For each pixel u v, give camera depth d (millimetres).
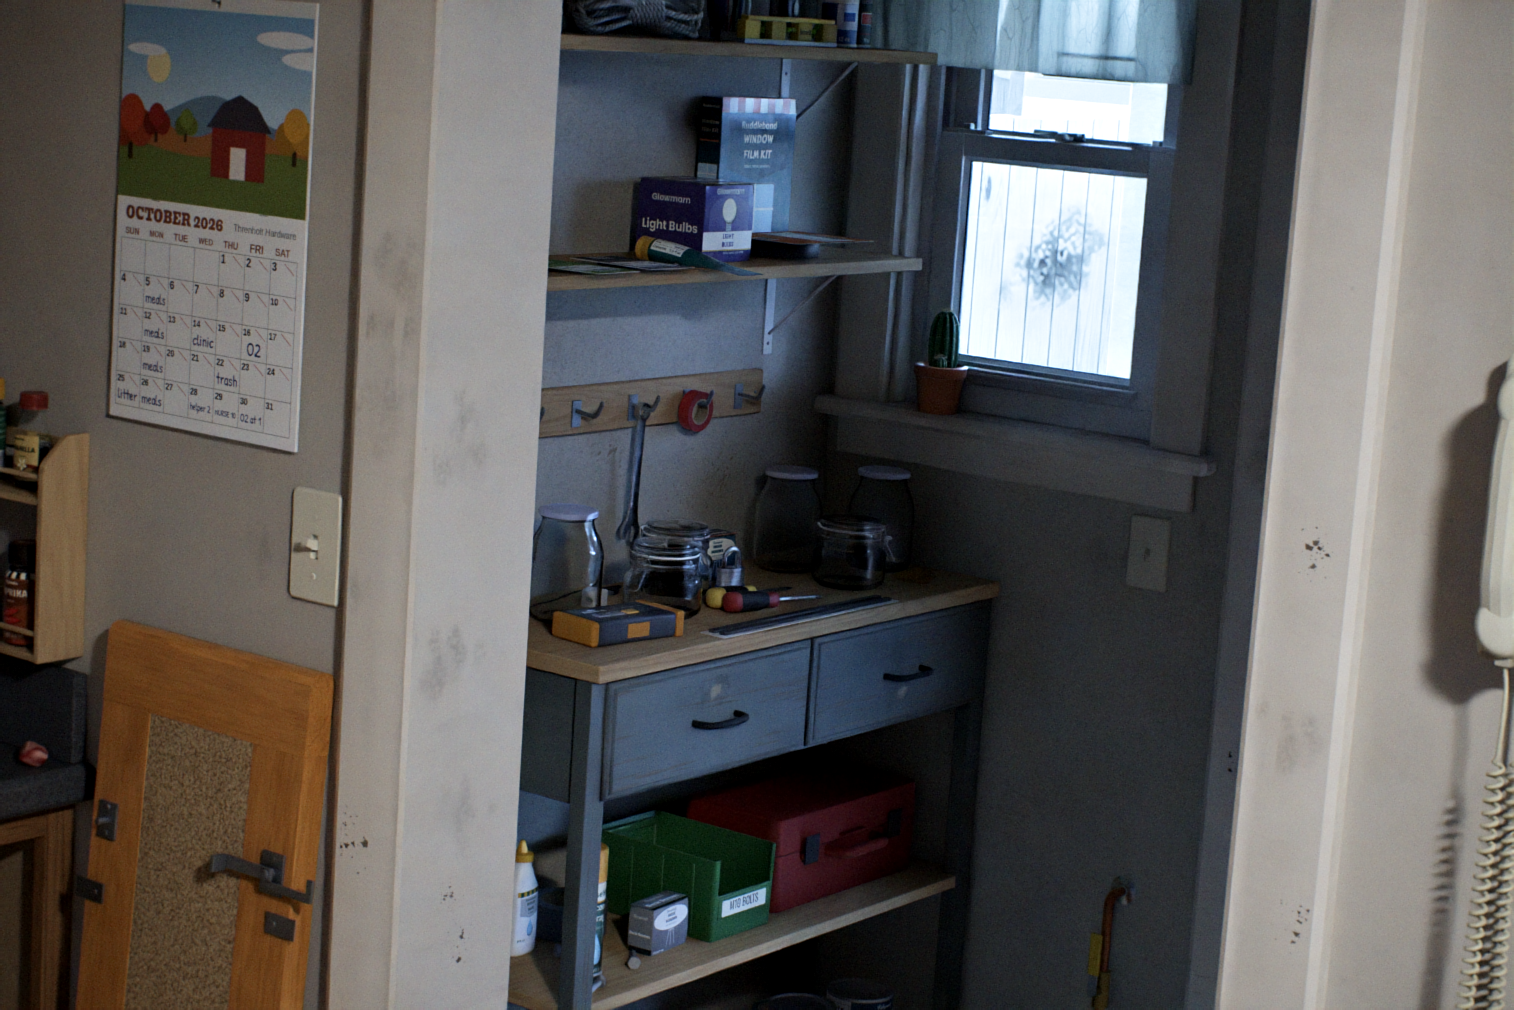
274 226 2947
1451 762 2237
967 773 4697
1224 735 4447
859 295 4782
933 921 4828
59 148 3144
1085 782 4626
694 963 4206
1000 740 4716
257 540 3013
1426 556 2234
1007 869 4730
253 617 3027
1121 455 4481
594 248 4323
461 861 2987
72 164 3134
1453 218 2197
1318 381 2257
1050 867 4680
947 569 4748
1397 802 2267
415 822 2922
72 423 3172
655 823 4518
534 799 4406
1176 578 4494
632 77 4333
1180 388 4440
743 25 4199
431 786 2933
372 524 2886
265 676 2976
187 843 3051
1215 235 4380
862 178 4757
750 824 4454
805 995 4703
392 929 2928
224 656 3015
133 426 3113
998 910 4748
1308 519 2273
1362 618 2268
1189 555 4477
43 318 3186
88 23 3098
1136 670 4552
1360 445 2237
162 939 3076
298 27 2903
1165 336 4453
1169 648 4513
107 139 3097
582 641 4000
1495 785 2151
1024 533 4653
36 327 3194
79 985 3155
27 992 3282
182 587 3089
